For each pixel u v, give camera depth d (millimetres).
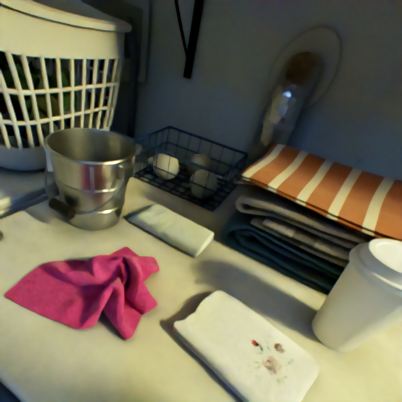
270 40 682
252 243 532
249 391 325
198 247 499
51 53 532
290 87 633
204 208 649
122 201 524
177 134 923
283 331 419
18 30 482
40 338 351
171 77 846
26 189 591
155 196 655
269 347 372
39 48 513
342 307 369
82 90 628
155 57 845
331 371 382
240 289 470
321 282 487
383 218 435
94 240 504
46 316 372
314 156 568
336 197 471
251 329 388
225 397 332
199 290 453
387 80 623
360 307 349
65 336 358
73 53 567
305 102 690
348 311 363
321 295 491
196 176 641
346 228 437
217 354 352
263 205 474
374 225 417
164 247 521
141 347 363
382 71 621
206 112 837
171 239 517
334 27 629
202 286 461
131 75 837
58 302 392
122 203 528
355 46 625
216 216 631
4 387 329
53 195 647
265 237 517
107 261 413
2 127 551
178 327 374
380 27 607
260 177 483
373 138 663
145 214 547
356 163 697
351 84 644
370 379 385
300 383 342
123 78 873
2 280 407
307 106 691
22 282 407
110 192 475
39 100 597
